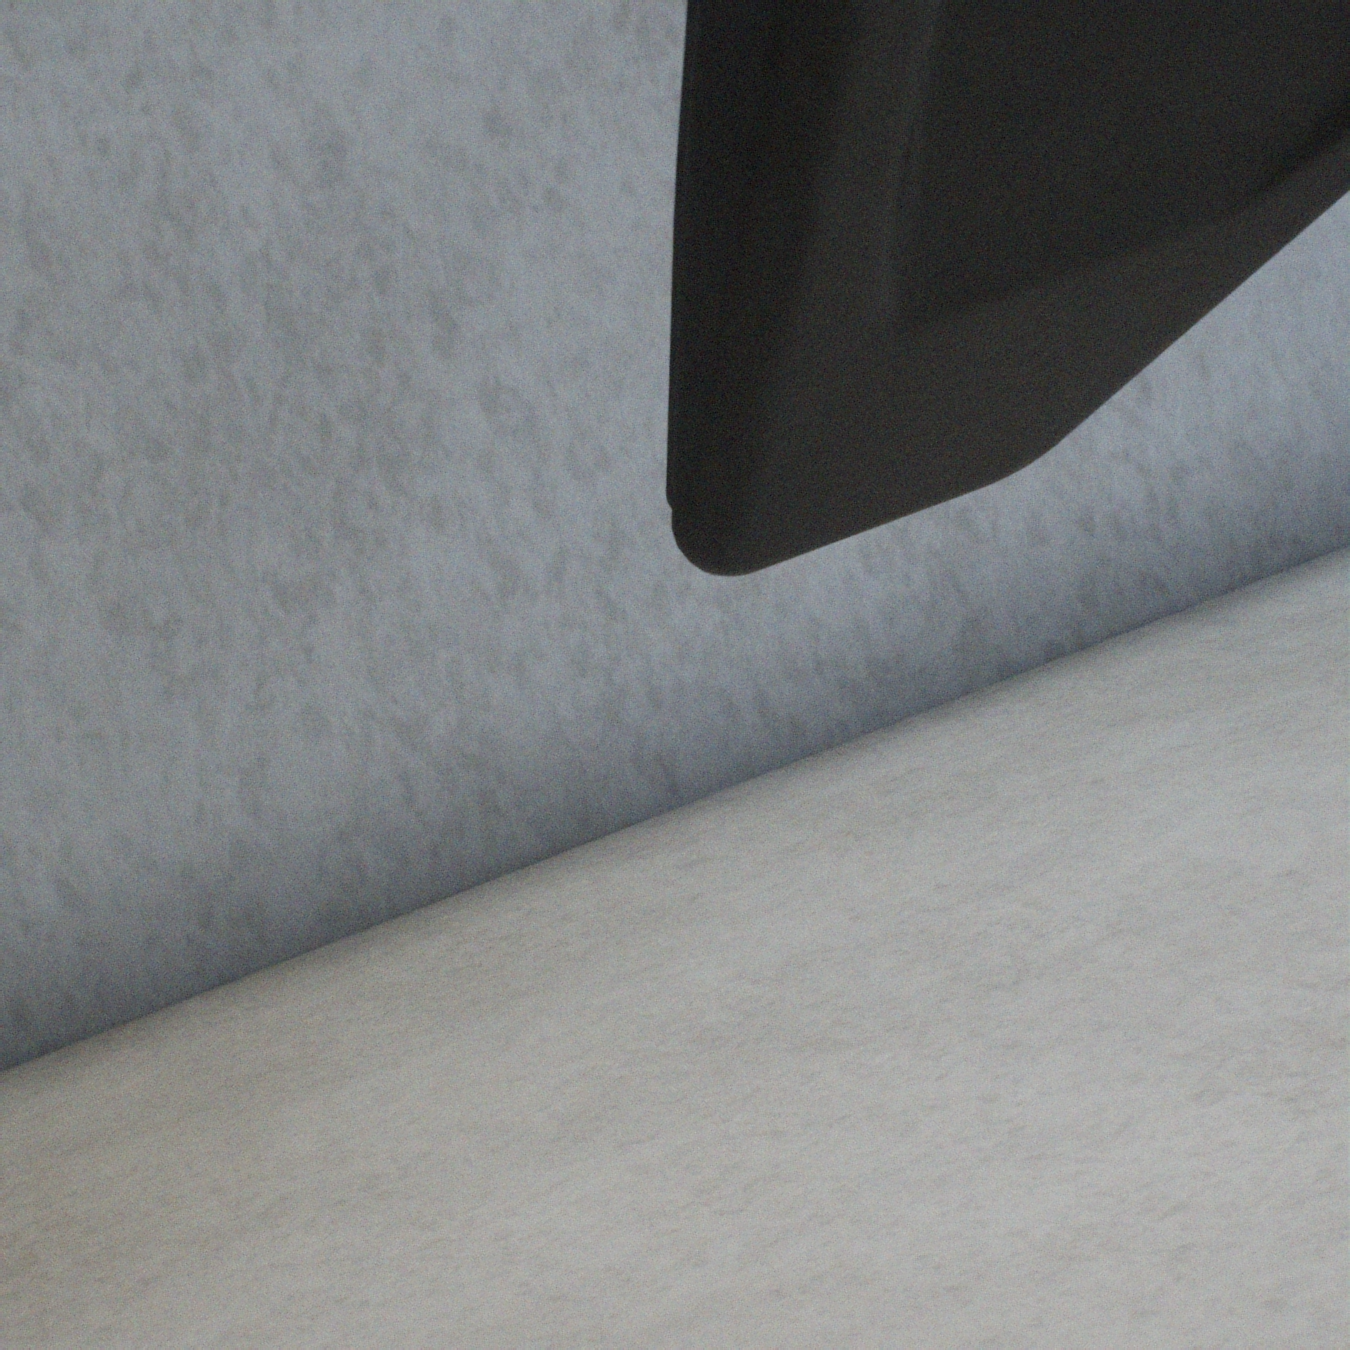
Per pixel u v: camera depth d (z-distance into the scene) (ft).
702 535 0.306
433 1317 1.693
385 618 2.641
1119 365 0.311
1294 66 0.283
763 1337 1.526
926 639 2.808
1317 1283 1.392
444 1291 1.727
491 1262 1.749
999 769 2.503
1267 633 2.681
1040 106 0.270
